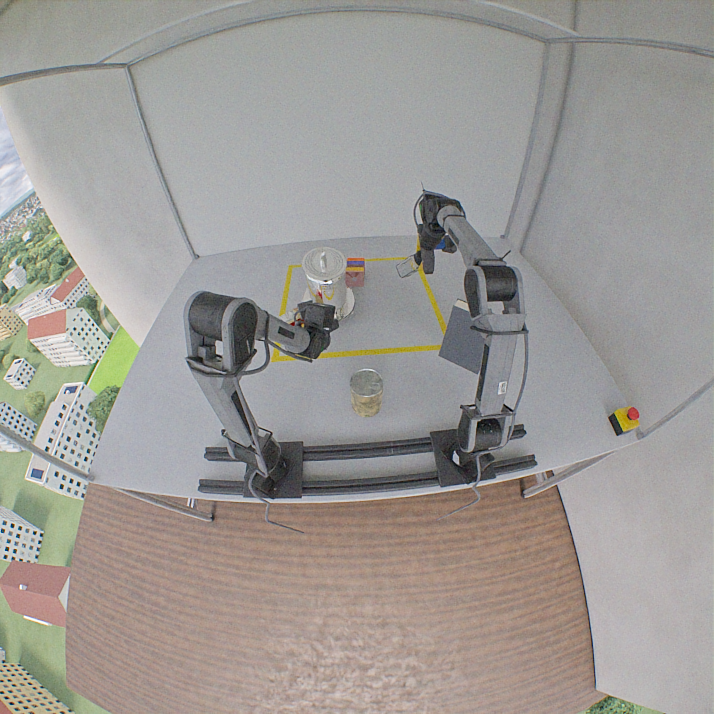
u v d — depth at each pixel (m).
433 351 0.832
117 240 1.219
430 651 0.805
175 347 0.906
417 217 1.249
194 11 0.467
